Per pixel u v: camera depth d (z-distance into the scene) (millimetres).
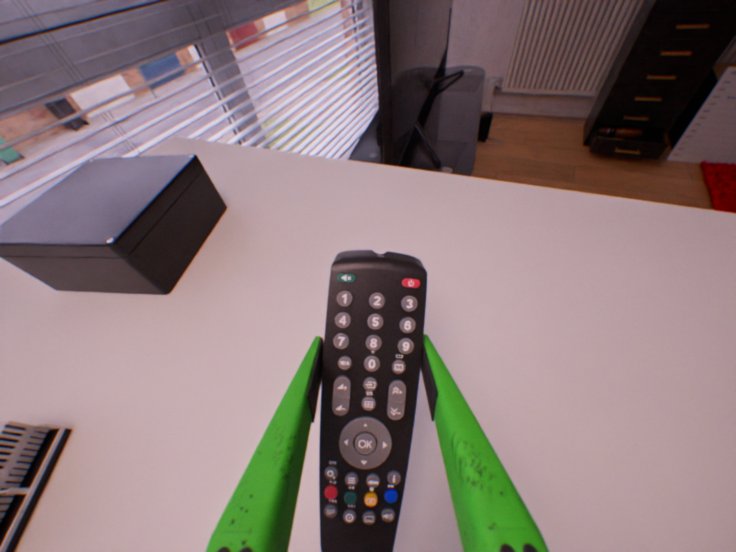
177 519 233
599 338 290
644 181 1509
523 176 1646
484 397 266
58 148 702
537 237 385
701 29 1269
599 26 1584
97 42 775
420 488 229
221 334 340
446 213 435
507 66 1875
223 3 1038
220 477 248
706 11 1228
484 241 390
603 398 256
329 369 166
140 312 375
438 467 236
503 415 255
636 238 366
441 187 477
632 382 261
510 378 275
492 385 272
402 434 168
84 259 339
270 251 423
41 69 700
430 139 1006
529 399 261
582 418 248
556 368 276
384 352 166
